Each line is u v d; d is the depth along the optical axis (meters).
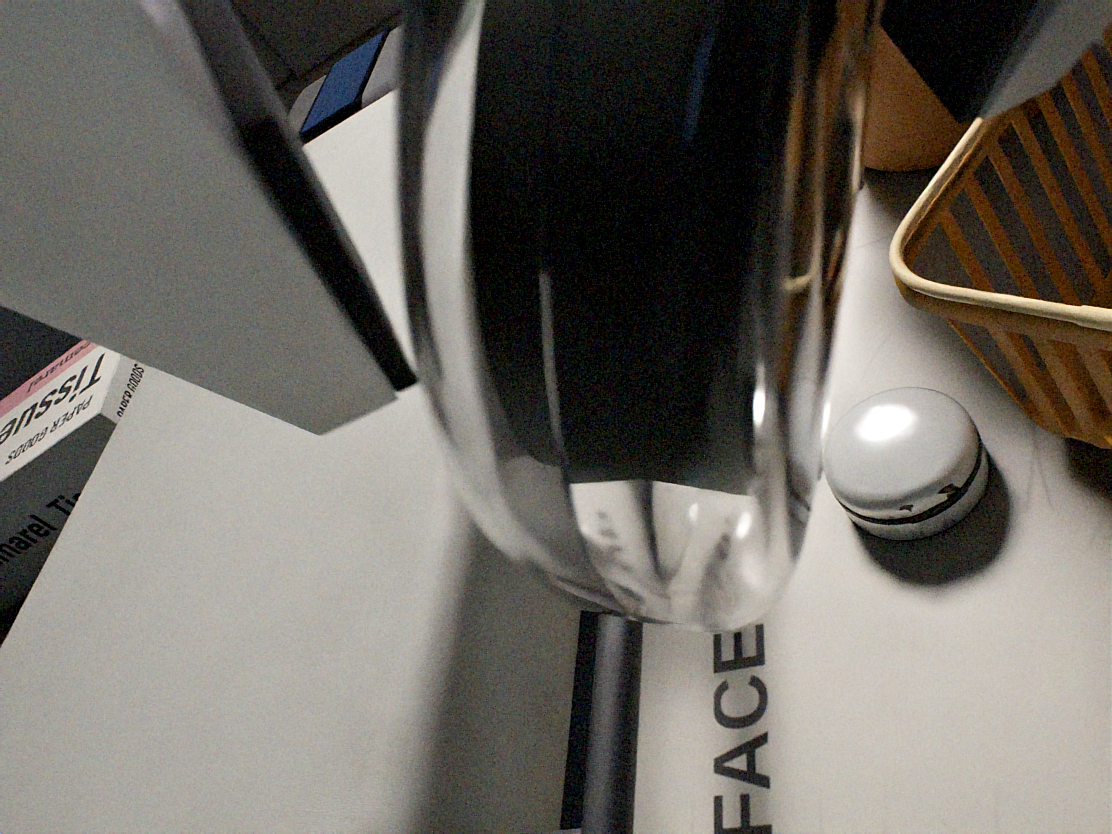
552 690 0.280
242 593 0.304
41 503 0.562
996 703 0.236
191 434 0.402
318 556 0.292
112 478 0.423
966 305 0.214
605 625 0.242
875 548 0.281
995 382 0.291
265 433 0.363
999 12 0.067
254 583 0.304
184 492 0.373
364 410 0.072
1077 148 0.329
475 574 0.265
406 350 0.338
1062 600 0.241
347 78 0.604
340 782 0.228
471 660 0.252
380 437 0.313
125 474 0.417
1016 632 0.243
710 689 0.284
